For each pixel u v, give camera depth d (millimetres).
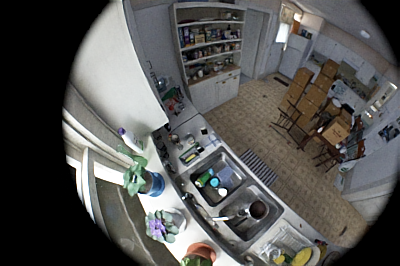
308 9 1836
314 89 1680
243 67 3547
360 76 2215
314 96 1748
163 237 165
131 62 258
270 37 2462
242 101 2766
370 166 1039
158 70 1324
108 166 239
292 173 1712
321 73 1480
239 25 1519
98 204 101
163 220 221
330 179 1592
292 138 2188
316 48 3100
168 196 334
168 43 1157
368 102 2146
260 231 561
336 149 1240
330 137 1272
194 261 128
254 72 3351
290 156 1924
